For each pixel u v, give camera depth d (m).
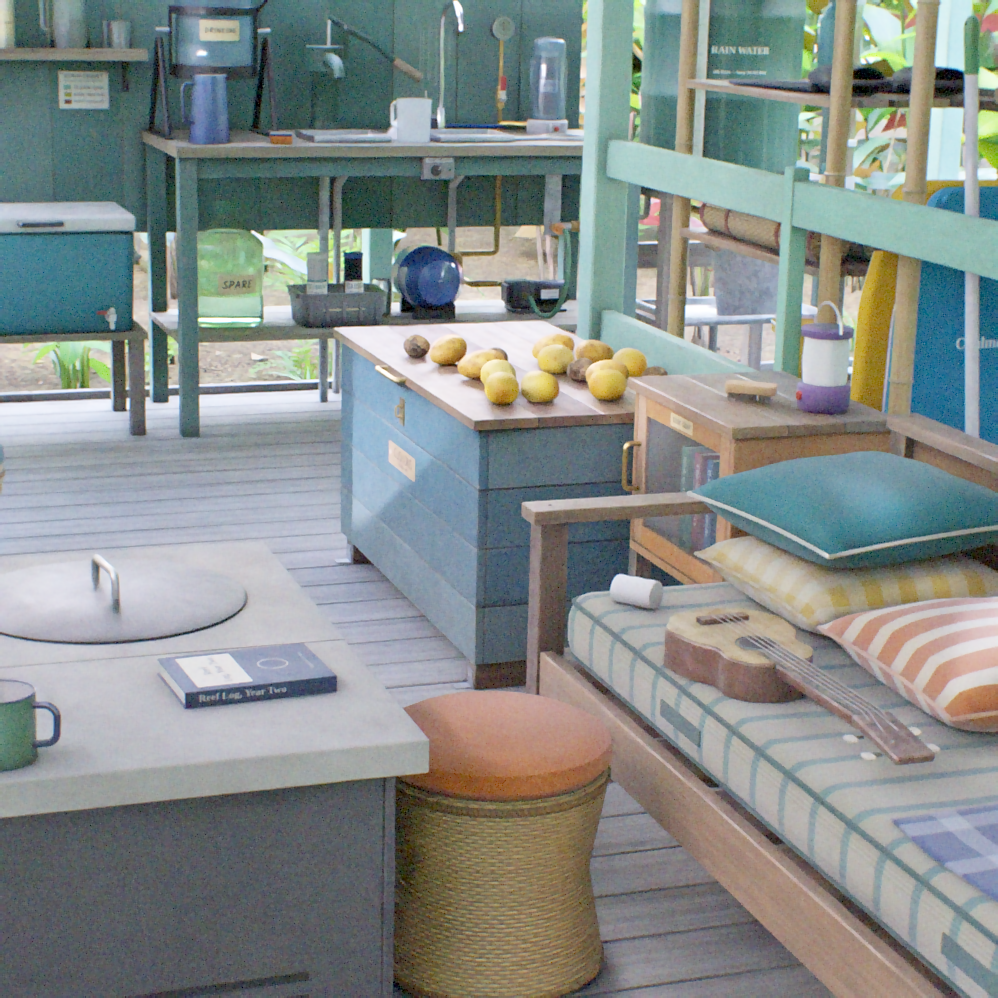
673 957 3.055
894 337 3.922
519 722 2.941
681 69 4.766
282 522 5.386
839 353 3.713
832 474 3.270
